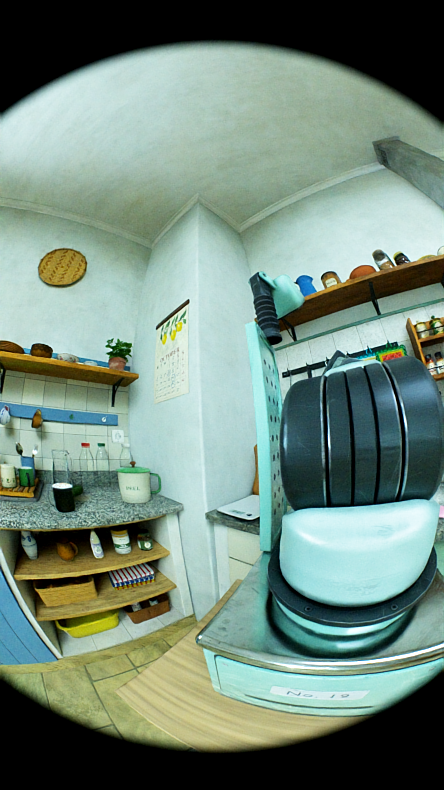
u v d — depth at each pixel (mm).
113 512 568
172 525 729
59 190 568
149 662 234
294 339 1070
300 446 107
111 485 973
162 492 880
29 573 241
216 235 1135
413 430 63
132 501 698
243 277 1242
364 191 564
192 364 800
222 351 895
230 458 803
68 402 950
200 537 663
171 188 951
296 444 109
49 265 833
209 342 843
